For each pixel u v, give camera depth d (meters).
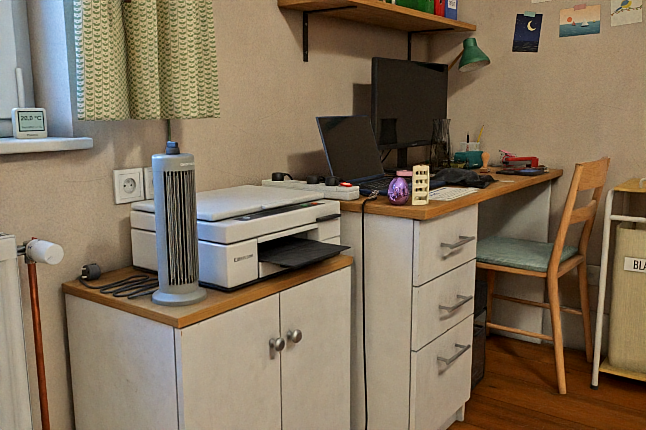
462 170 2.008
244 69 1.836
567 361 2.422
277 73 1.957
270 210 1.478
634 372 2.129
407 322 1.606
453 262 1.739
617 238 2.103
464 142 2.660
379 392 1.692
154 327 1.224
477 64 2.547
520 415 2.003
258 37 1.870
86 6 1.257
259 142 1.921
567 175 2.479
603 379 2.262
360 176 1.962
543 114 2.500
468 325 1.878
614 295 2.133
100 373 1.366
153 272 1.460
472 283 1.870
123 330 1.289
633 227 2.061
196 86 1.407
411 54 2.639
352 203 1.643
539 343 2.598
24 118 1.362
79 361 1.411
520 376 2.290
